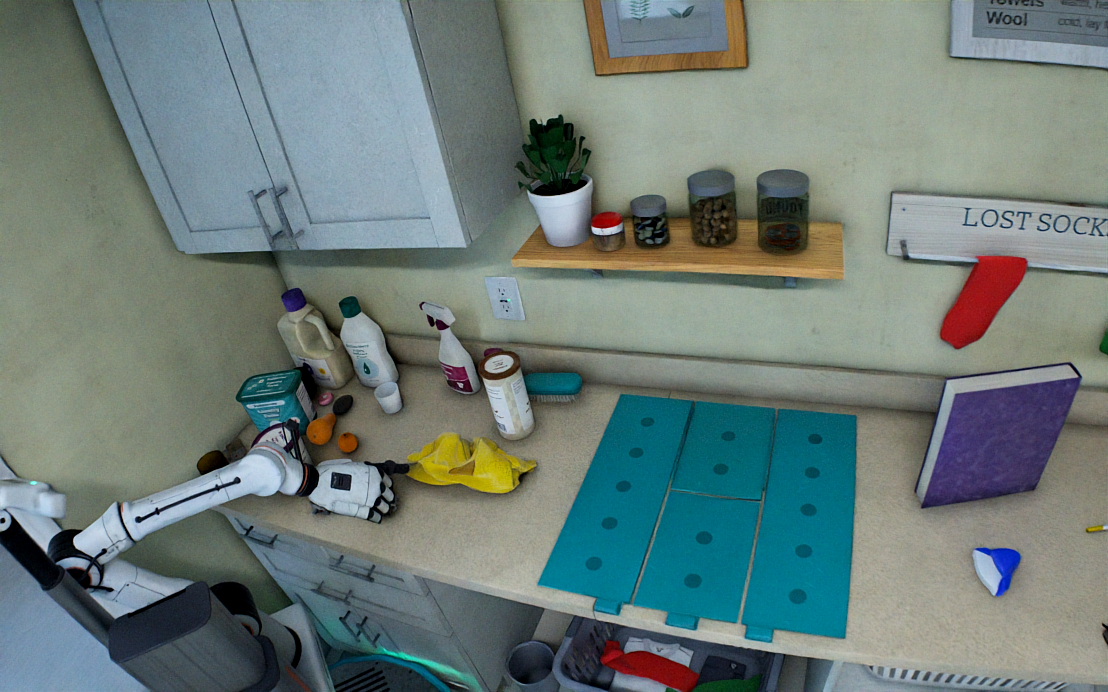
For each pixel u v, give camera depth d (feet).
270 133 3.649
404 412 5.433
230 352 5.483
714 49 3.374
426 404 5.468
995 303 3.373
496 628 5.791
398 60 3.061
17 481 2.640
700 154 3.850
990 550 3.168
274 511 4.698
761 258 3.561
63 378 3.966
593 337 5.083
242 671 3.035
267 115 3.570
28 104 3.460
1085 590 2.832
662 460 4.423
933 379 4.087
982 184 3.245
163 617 2.839
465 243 3.654
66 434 4.001
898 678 3.867
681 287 4.505
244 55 3.348
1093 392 3.602
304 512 4.639
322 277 5.809
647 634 6.408
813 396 4.567
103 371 4.284
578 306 4.947
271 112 3.575
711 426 4.598
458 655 5.208
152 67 3.673
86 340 4.131
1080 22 2.459
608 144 4.035
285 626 4.476
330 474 3.905
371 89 3.252
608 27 3.511
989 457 3.320
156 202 4.577
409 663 5.701
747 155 3.739
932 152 3.267
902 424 4.221
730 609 3.376
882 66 3.099
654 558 3.772
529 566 3.916
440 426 5.196
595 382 5.285
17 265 3.565
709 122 3.700
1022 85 2.821
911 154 3.328
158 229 4.648
